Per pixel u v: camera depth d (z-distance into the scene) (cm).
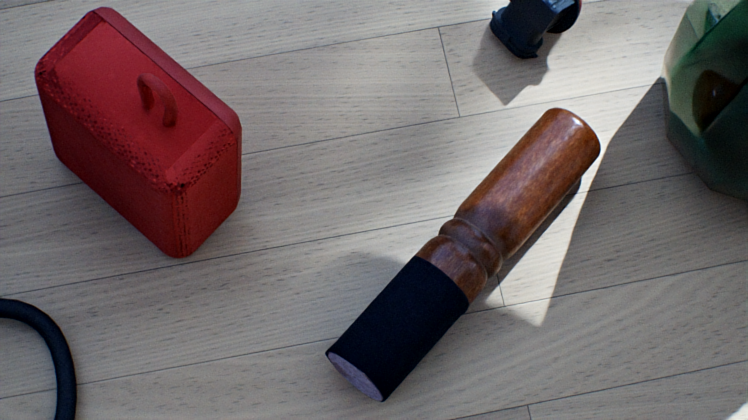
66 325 75.3
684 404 76.1
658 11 81.3
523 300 76.9
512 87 79.7
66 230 76.5
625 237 78.1
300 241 77.1
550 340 76.5
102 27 68.9
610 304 77.1
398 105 79.1
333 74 79.4
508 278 77.2
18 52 78.7
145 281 76.1
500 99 79.5
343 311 76.3
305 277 76.6
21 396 74.3
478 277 74.5
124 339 75.3
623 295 77.3
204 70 79.0
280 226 77.2
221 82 78.9
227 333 75.7
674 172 79.1
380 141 78.6
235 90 78.8
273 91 78.9
